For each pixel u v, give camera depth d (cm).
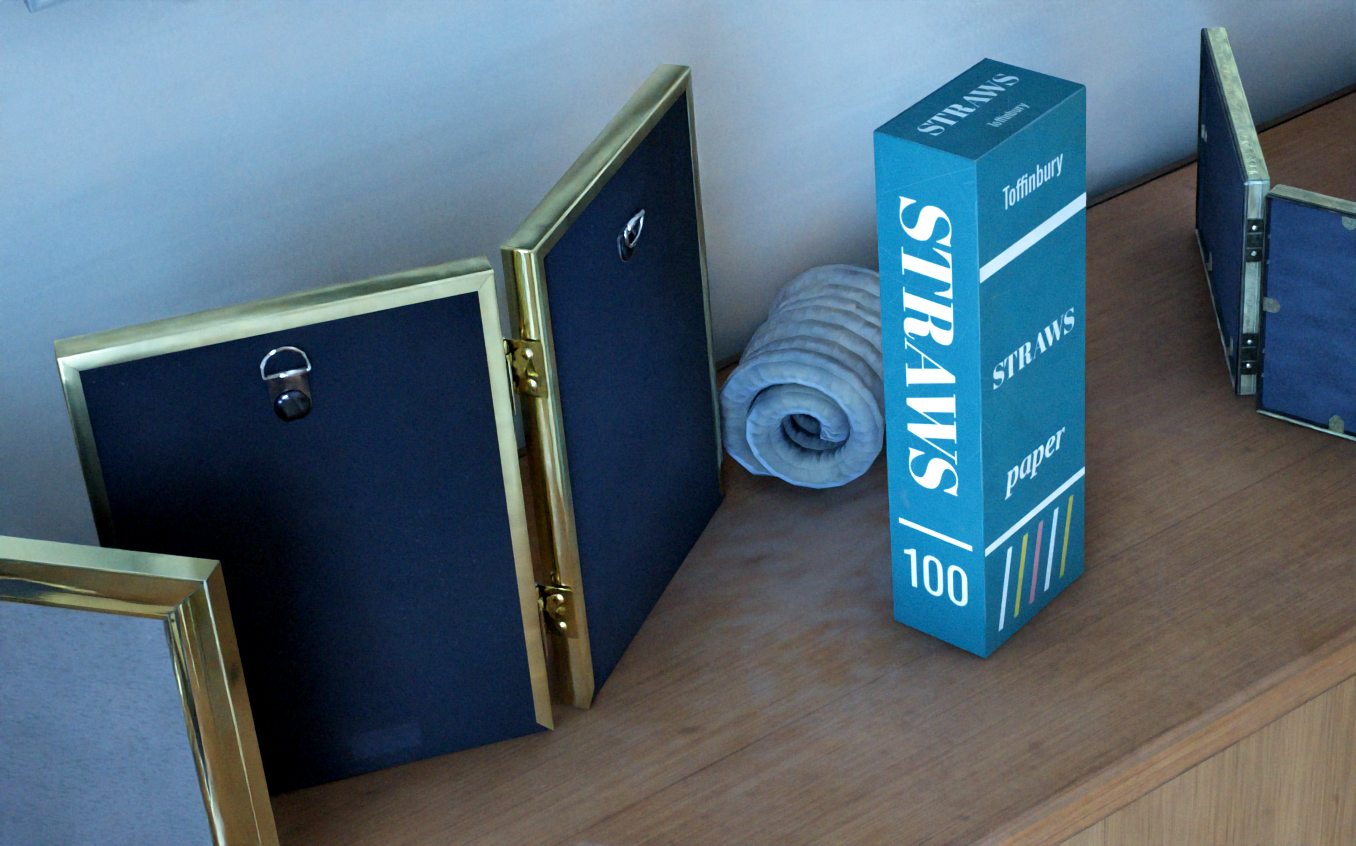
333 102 100.1
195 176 98.0
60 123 94.0
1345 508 101.5
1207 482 103.6
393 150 102.5
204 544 86.5
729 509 104.5
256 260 101.0
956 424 90.9
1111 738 91.7
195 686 79.0
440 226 105.3
